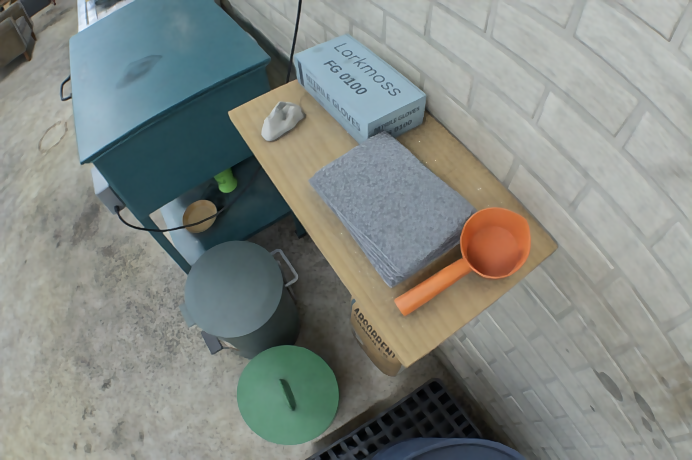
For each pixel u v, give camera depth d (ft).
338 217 1.939
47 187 6.290
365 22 2.308
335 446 3.956
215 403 4.495
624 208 1.347
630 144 1.173
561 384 2.433
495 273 1.766
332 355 4.785
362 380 4.625
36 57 9.113
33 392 4.394
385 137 2.016
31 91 8.101
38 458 3.877
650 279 1.351
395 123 2.087
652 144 1.077
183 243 4.764
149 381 4.608
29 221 5.923
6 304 5.098
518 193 1.958
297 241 5.547
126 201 3.185
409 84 2.090
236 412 4.445
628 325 1.587
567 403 2.445
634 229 1.347
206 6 3.496
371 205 1.819
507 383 3.273
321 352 4.806
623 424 1.875
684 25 0.724
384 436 4.254
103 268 5.418
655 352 1.455
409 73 2.245
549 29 1.234
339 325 4.967
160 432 4.279
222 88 2.953
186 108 2.885
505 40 1.459
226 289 3.724
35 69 8.704
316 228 1.940
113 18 3.668
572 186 1.576
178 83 2.864
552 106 1.445
